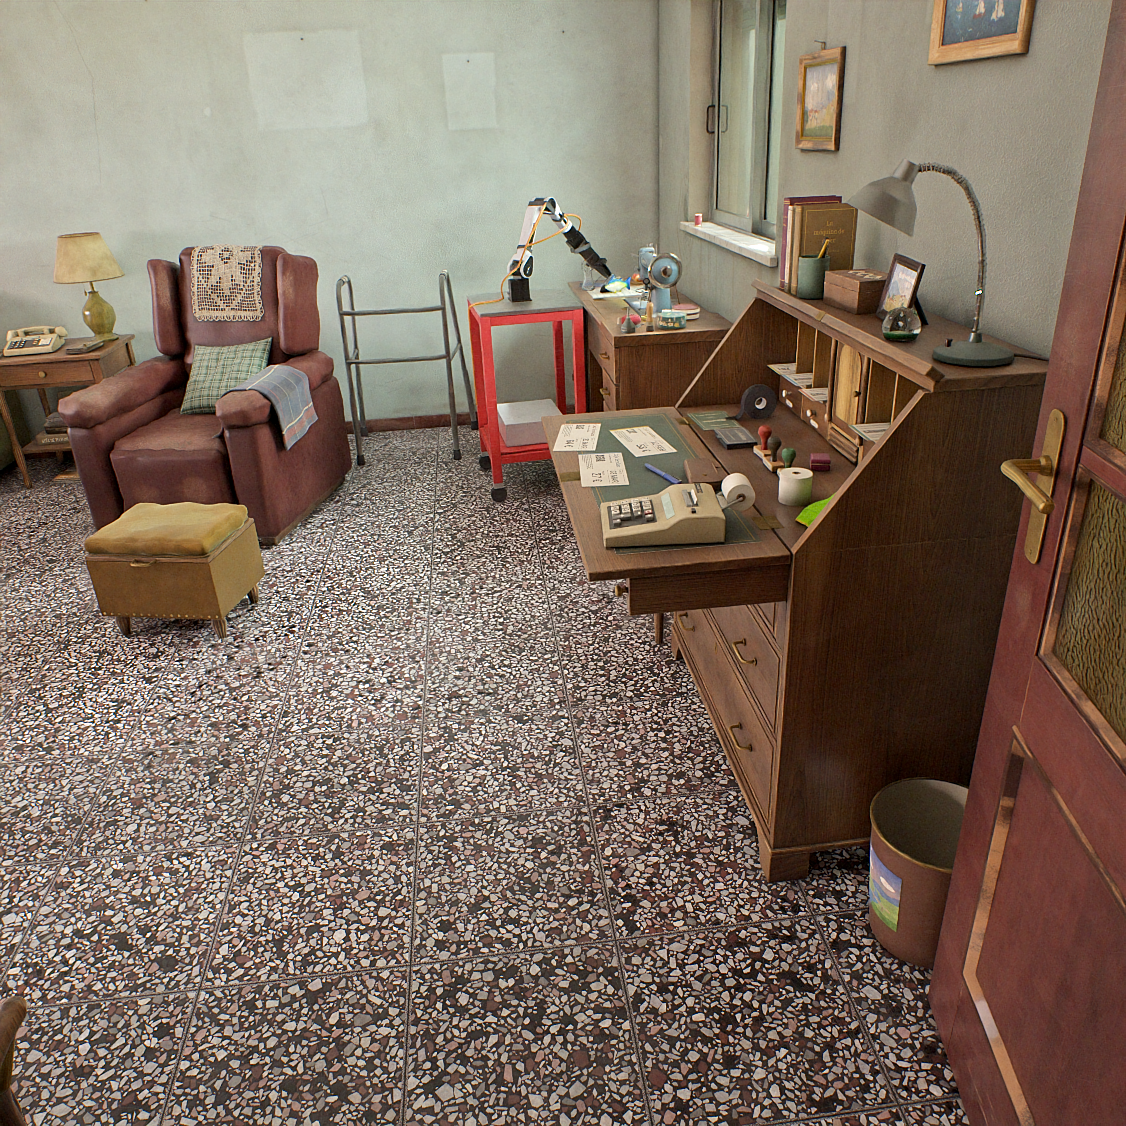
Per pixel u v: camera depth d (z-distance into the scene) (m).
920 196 1.945
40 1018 1.656
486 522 3.688
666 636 2.810
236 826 2.110
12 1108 0.929
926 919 1.611
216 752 2.371
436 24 4.107
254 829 2.099
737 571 1.583
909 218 1.438
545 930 1.799
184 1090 1.518
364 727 2.445
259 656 2.806
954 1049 1.469
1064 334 1.069
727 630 2.058
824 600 1.604
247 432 3.316
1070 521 1.073
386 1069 1.541
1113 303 0.964
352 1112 1.474
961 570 1.610
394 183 4.374
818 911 1.811
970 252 1.771
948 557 1.595
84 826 2.130
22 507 4.084
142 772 2.307
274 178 4.304
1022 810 1.229
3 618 3.109
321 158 4.291
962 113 1.751
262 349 3.785
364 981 1.706
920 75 1.895
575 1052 1.556
